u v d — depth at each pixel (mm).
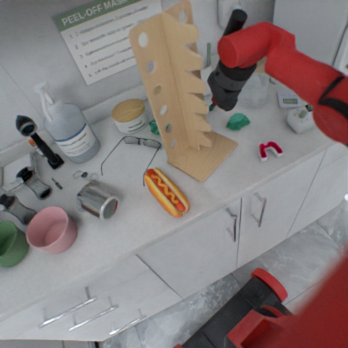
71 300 628
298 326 68
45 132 770
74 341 989
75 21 602
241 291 1065
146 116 761
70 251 551
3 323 553
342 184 1039
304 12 652
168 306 1148
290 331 69
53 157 717
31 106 705
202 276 1015
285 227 1073
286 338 67
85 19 609
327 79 364
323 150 625
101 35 655
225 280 1283
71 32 615
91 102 792
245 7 785
